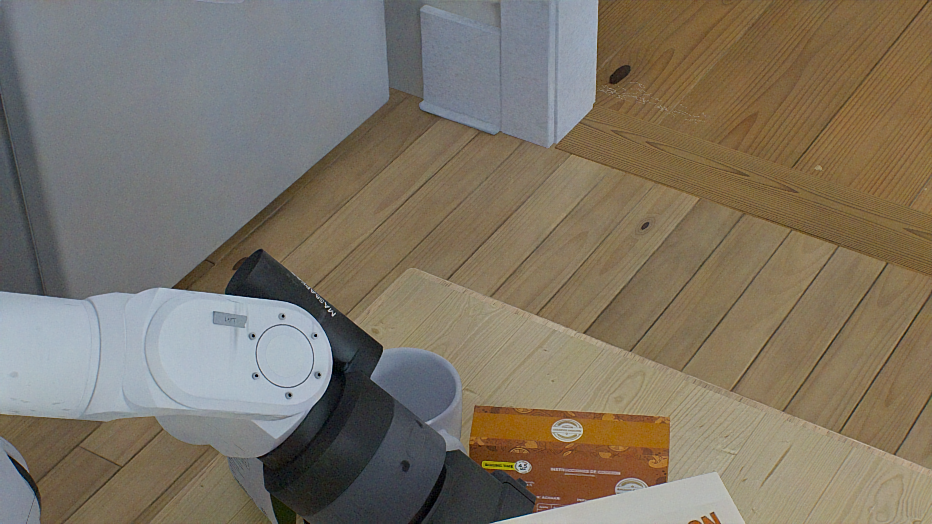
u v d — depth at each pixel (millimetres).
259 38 2586
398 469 1024
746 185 2837
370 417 1022
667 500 891
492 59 2887
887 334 2563
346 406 1019
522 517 884
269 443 1007
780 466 1328
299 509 1034
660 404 1381
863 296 2631
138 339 952
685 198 2820
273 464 1030
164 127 2461
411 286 1497
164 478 2372
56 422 2458
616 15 3245
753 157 2895
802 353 2536
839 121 2973
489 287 2661
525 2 2782
